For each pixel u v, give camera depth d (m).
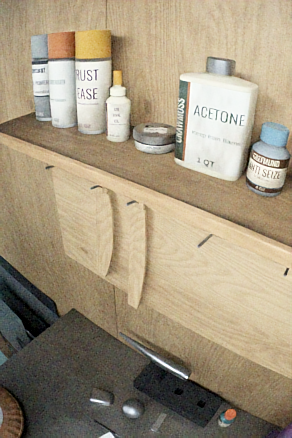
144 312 0.913
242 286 0.598
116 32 0.522
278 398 0.719
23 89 0.785
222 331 0.700
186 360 0.906
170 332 0.879
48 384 0.937
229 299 0.637
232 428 0.802
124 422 0.836
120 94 0.480
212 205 0.365
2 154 1.038
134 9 0.473
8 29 0.709
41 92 0.590
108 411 0.869
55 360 1.028
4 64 0.793
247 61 0.410
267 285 0.556
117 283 0.888
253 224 0.335
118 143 0.518
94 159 0.463
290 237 0.317
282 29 0.349
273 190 0.379
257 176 0.377
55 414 0.837
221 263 0.606
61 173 0.809
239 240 0.330
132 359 1.056
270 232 0.323
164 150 0.482
